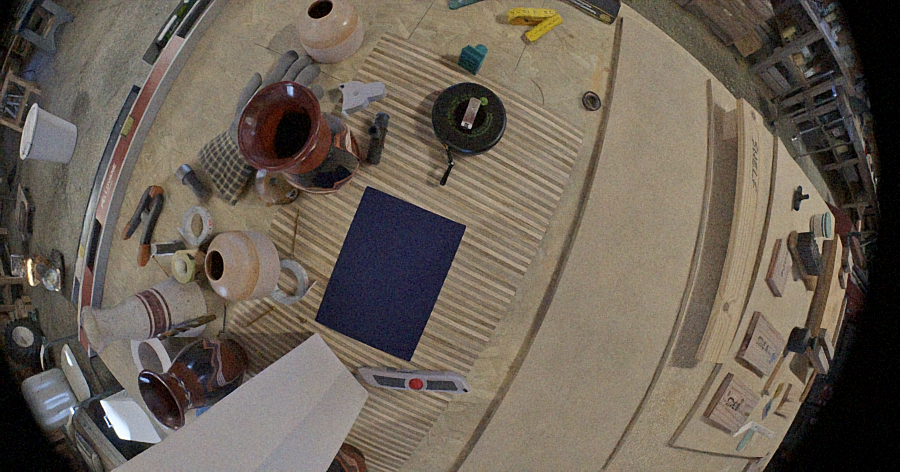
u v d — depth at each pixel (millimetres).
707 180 397
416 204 406
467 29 443
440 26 443
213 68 440
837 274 267
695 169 401
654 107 415
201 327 365
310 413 244
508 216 404
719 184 387
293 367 279
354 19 387
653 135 408
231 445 143
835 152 1112
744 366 322
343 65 435
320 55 408
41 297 1241
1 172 1034
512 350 381
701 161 403
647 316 372
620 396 354
